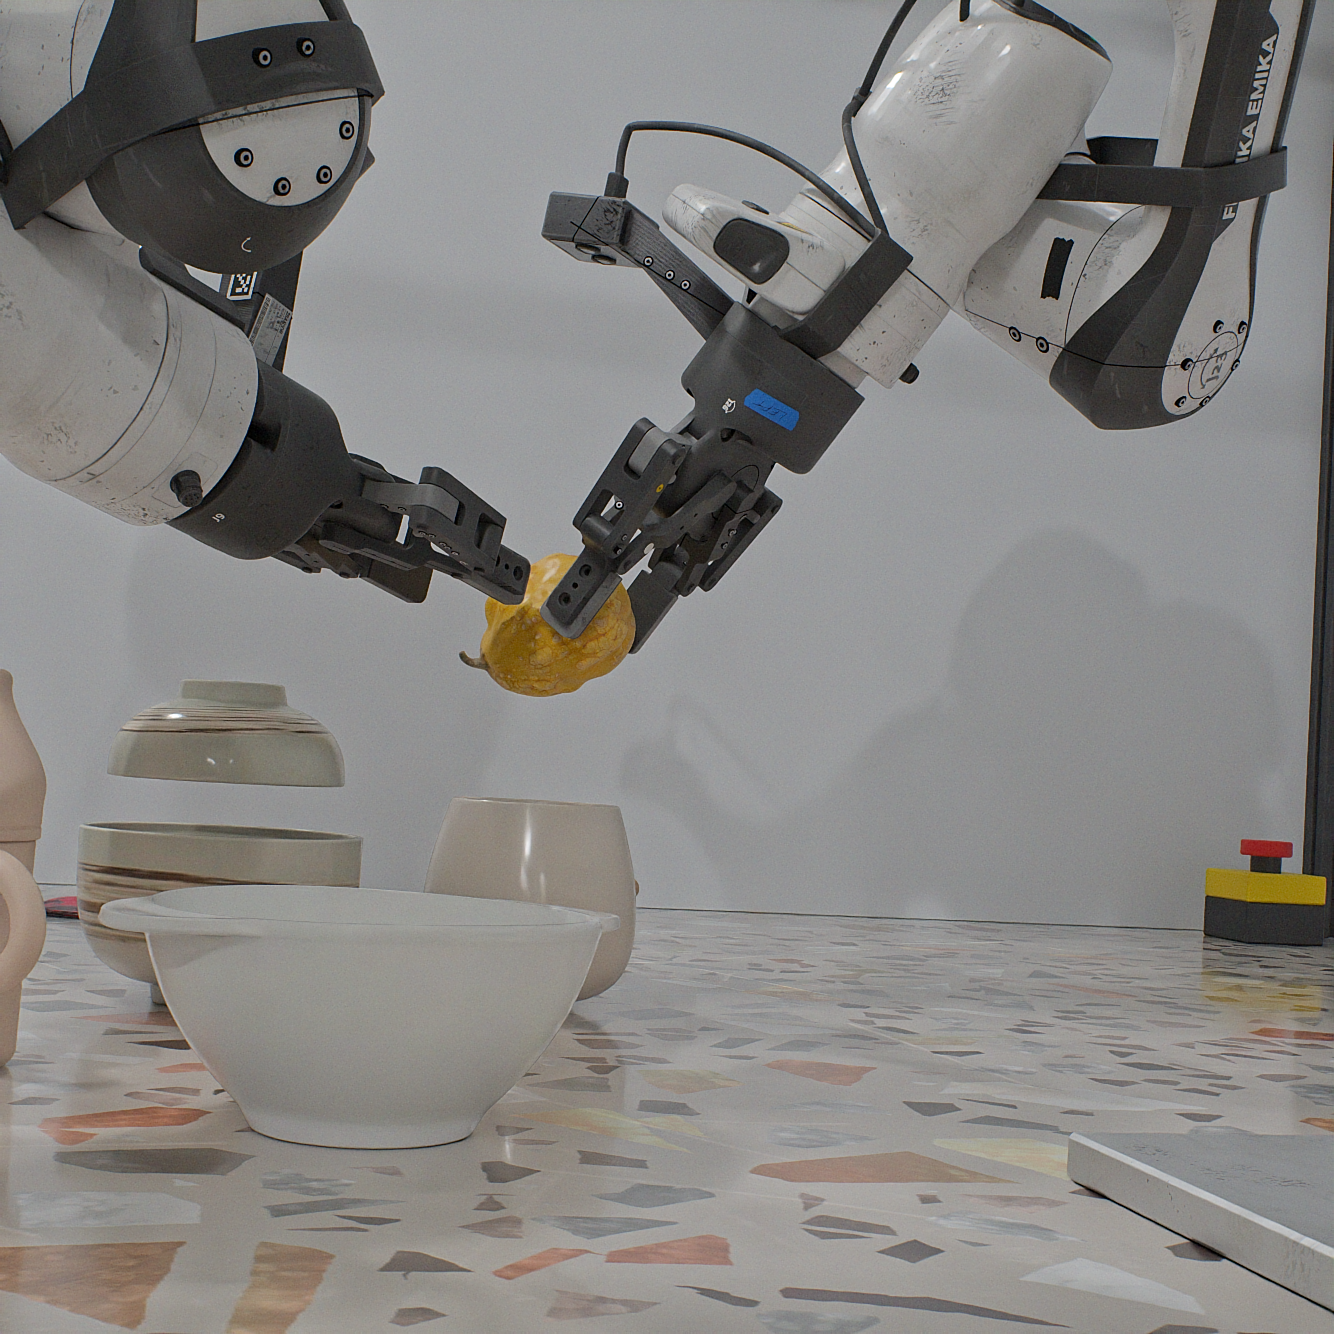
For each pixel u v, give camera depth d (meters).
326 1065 0.551
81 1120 0.589
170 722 0.831
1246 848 1.587
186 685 0.857
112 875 0.818
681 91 1.583
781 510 1.592
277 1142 0.574
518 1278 0.441
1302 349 1.706
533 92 1.555
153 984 0.838
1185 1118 0.708
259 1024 0.549
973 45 0.867
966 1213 0.533
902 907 1.606
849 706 1.601
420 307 1.529
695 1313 0.421
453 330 1.535
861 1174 0.577
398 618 1.518
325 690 1.504
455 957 0.546
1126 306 0.896
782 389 0.896
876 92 0.896
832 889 1.593
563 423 1.553
